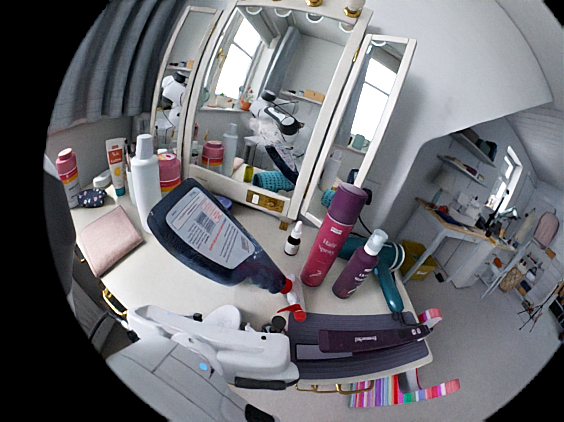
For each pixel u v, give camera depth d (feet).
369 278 1.241
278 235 1.380
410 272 4.262
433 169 4.875
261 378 0.216
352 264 0.898
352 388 1.310
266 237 1.298
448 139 4.492
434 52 1.095
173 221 0.411
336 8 0.815
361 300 1.003
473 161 4.804
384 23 1.005
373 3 0.908
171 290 0.522
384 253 1.273
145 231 0.697
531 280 3.512
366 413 0.796
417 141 1.454
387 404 0.654
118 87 0.478
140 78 0.686
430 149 4.616
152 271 0.526
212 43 0.847
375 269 1.213
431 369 1.592
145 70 0.696
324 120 1.178
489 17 0.690
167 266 0.626
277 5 0.773
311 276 0.950
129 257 0.462
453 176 4.171
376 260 0.861
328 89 1.097
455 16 0.846
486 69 1.086
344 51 0.979
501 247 3.719
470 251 4.385
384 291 1.046
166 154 0.894
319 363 0.507
